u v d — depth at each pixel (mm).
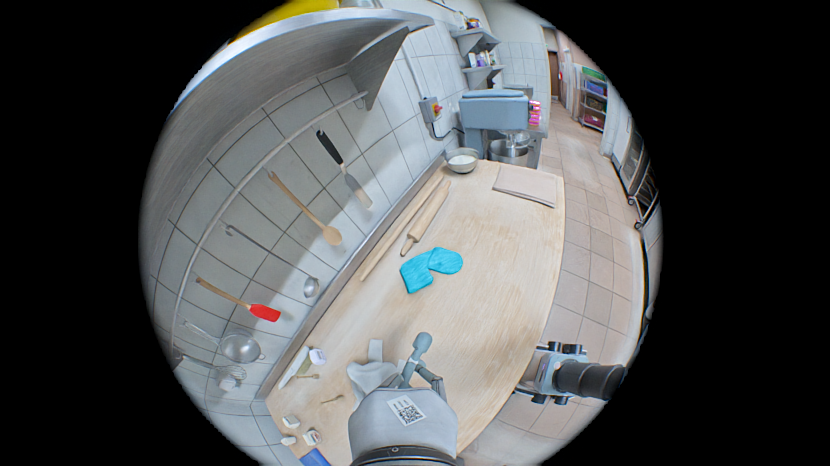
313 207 487
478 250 539
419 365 207
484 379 306
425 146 807
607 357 347
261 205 353
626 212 704
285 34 60
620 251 651
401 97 563
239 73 73
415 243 662
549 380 403
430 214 658
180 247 173
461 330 415
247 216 329
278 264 444
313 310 581
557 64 1707
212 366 203
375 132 554
